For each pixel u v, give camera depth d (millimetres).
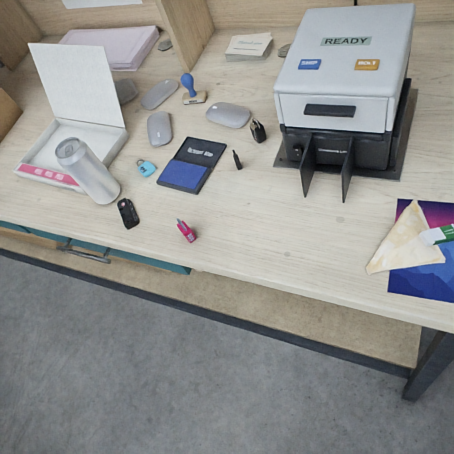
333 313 1301
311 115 628
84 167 759
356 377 1360
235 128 879
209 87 983
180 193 820
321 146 708
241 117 866
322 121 658
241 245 712
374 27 641
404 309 578
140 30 1172
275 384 1419
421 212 647
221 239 731
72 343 1737
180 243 751
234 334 1559
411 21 629
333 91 598
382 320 1248
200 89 989
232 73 988
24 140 1080
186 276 1530
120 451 1441
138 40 1143
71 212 878
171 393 1503
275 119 860
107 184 820
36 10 1304
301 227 698
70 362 1689
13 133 1114
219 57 1040
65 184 895
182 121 942
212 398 1452
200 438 1391
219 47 1064
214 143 868
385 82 569
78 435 1513
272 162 797
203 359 1539
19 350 1792
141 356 1616
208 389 1473
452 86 776
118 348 1663
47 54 927
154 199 831
